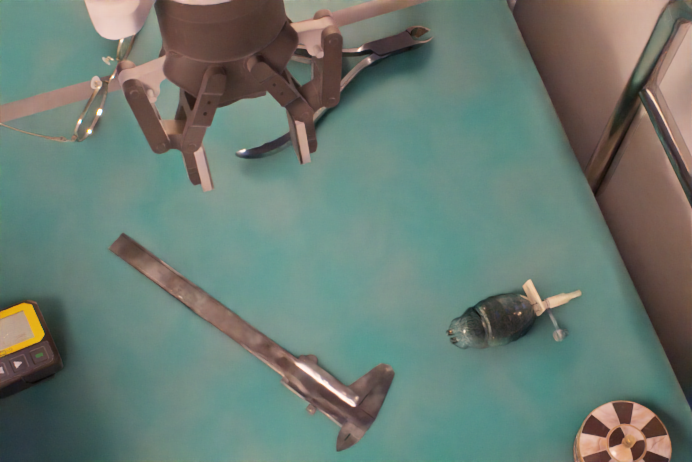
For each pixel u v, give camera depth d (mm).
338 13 1418
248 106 1379
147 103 1060
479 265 1354
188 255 1327
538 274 1358
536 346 1336
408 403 1306
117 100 1366
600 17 1655
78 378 1282
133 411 1278
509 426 1310
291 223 1347
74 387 1279
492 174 1384
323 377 1301
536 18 1825
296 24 1075
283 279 1330
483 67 1418
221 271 1326
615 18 1620
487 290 1348
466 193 1375
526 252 1363
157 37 1390
